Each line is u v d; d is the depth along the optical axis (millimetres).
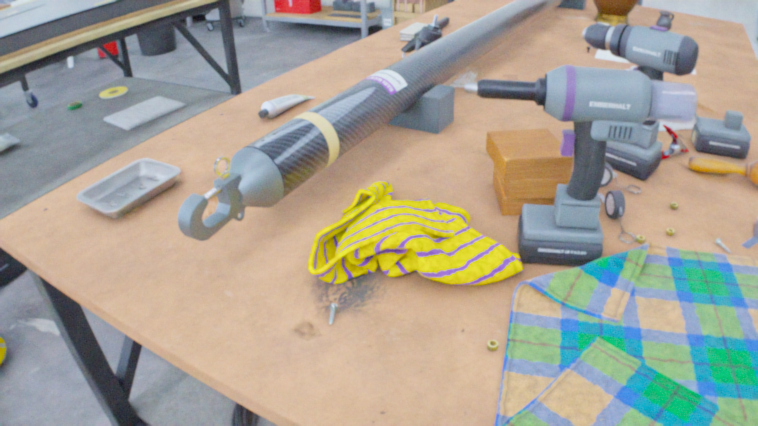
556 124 1057
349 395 509
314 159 752
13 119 3878
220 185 658
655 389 484
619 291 612
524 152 737
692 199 798
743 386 477
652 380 494
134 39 5974
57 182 2193
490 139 785
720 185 834
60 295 865
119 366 1062
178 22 2531
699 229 726
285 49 5055
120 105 3009
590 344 543
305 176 747
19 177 2256
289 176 711
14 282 2082
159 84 3307
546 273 659
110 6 2216
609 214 757
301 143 735
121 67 3456
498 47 1560
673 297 601
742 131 904
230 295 640
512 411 481
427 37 1354
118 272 681
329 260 680
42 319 1886
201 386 1172
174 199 843
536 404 481
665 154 928
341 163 931
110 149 2465
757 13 3598
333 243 712
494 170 838
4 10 2524
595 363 520
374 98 879
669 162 908
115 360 1719
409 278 661
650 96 545
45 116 2951
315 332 585
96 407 1541
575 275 624
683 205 784
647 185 839
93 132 2670
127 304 626
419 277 662
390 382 522
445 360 545
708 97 1204
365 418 485
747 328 546
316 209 805
